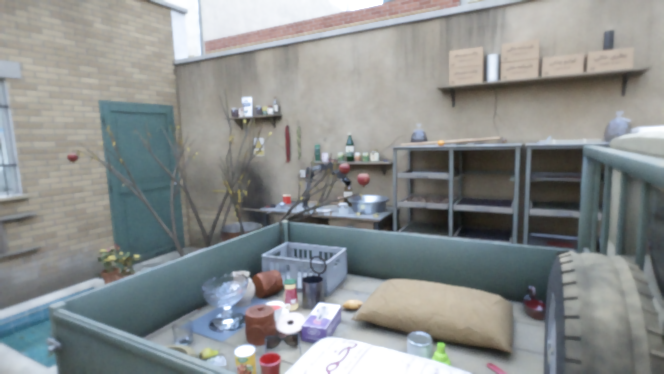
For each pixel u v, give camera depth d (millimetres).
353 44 4126
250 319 1609
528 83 3370
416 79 3845
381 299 1746
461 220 3812
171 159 5497
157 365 1068
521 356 1480
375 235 2303
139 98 5015
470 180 3719
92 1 4439
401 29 3852
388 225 4020
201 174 5541
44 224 4078
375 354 1275
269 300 2071
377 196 4122
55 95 4129
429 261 2159
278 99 4702
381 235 2284
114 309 1574
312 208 2734
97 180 4563
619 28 3014
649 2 2907
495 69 3363
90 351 1242
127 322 1628
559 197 3370
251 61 4828
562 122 3284
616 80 3067
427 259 2164
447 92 3715
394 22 3848
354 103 4212
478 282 2041
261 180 5005
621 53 2881
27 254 3948
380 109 4074
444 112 3754
